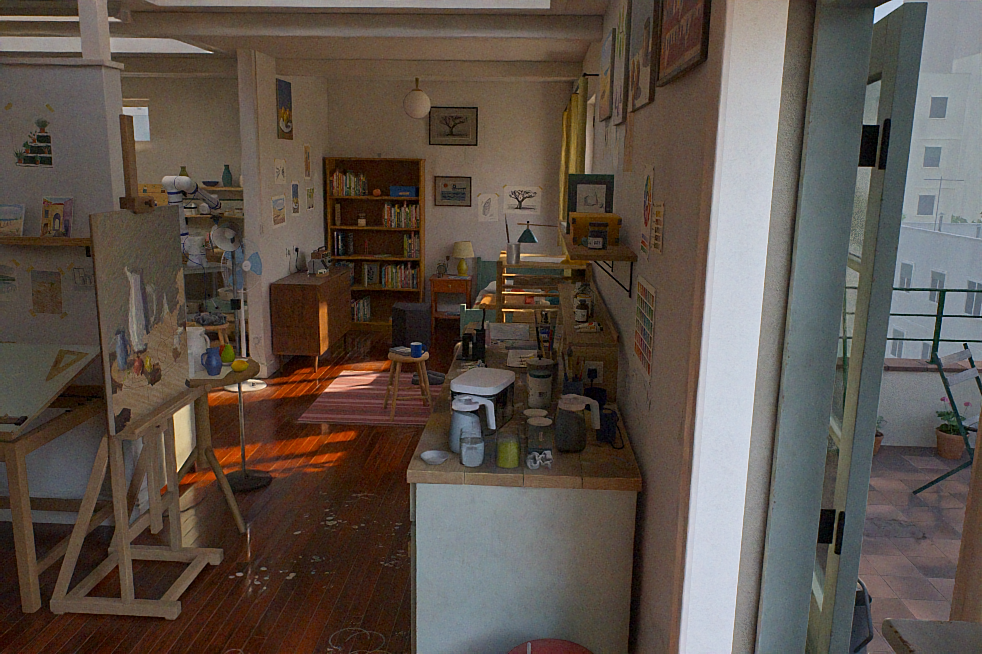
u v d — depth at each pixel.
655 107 2.463
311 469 4.753
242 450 4.507
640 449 2.582
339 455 4.987
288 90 7.089
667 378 2.112
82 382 3.862
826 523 1.718
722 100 1.534
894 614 3.310
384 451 5.069
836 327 1.585
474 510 2.424
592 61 5.415
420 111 7.113
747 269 1.597
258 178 6.447
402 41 5.701
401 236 8.723
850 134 1.509
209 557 3.606
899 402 5.282
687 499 1.734
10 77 3.581
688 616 1.759
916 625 0.443
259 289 6.599
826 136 1.512
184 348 3.507
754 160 1.553
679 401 1.934
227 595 3.366
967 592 0.632
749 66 1.518
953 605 0.647
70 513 3.985
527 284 4.703
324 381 6.650
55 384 3.387
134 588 3.409
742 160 1.554
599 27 4.577
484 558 2.454
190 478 4.589
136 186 3.089
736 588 1.739
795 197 1.563
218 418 5.658
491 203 8.625
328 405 5.980
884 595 3.457
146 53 6.495
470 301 8.799
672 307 2.067
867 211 1.640
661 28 2.182
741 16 1.501
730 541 1.718
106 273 2.848
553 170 8.519
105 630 3.103
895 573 3.647
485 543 2.444
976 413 5.269
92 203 3.678
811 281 1.569
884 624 0.449
